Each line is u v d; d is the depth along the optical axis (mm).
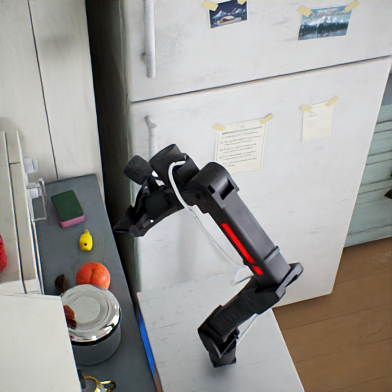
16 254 1762
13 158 1948
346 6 2022
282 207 2578
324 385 2882
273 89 2169
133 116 2098
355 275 3193
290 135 2329
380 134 2702
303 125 2309
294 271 1520
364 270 3210
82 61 1978
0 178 1903
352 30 2091
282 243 2731
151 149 2121
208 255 2660
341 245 2846
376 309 3093
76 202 2171
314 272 2930
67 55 1951
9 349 1008
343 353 2967
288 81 2163
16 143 1980
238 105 2177
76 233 2143
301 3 1975
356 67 2199
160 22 1896
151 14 1797
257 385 1833
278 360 1876
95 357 1865
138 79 2008
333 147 2426
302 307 3092
